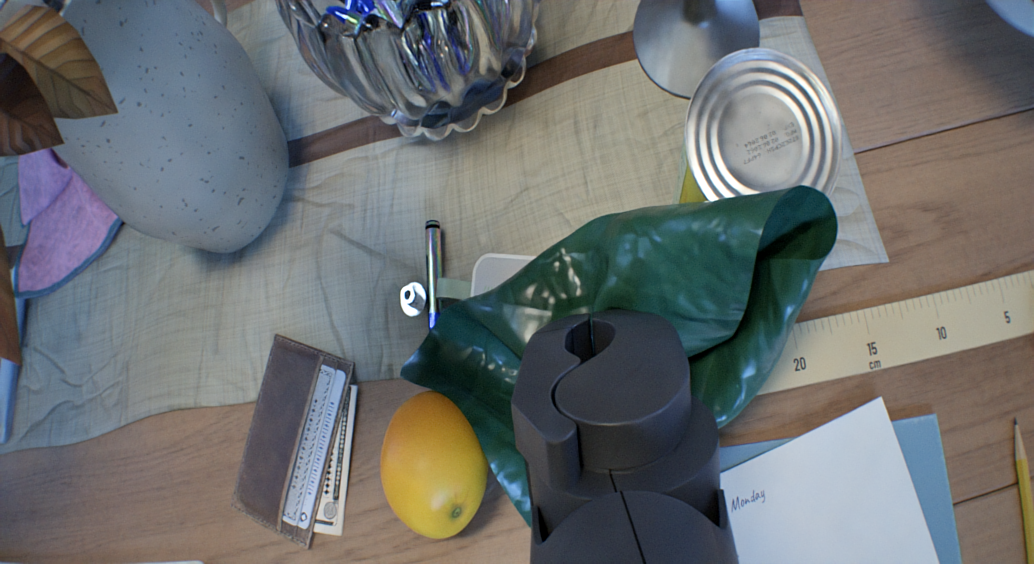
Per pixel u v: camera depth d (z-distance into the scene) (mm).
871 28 374
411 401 323
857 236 339
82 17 262
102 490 415
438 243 389
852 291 333
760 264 263
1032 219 317
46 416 446
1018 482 288
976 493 288
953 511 285
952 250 325
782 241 255
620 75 406
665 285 253
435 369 346
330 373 385
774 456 315
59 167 495
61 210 506
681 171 290
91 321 461
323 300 412
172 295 446
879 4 378
